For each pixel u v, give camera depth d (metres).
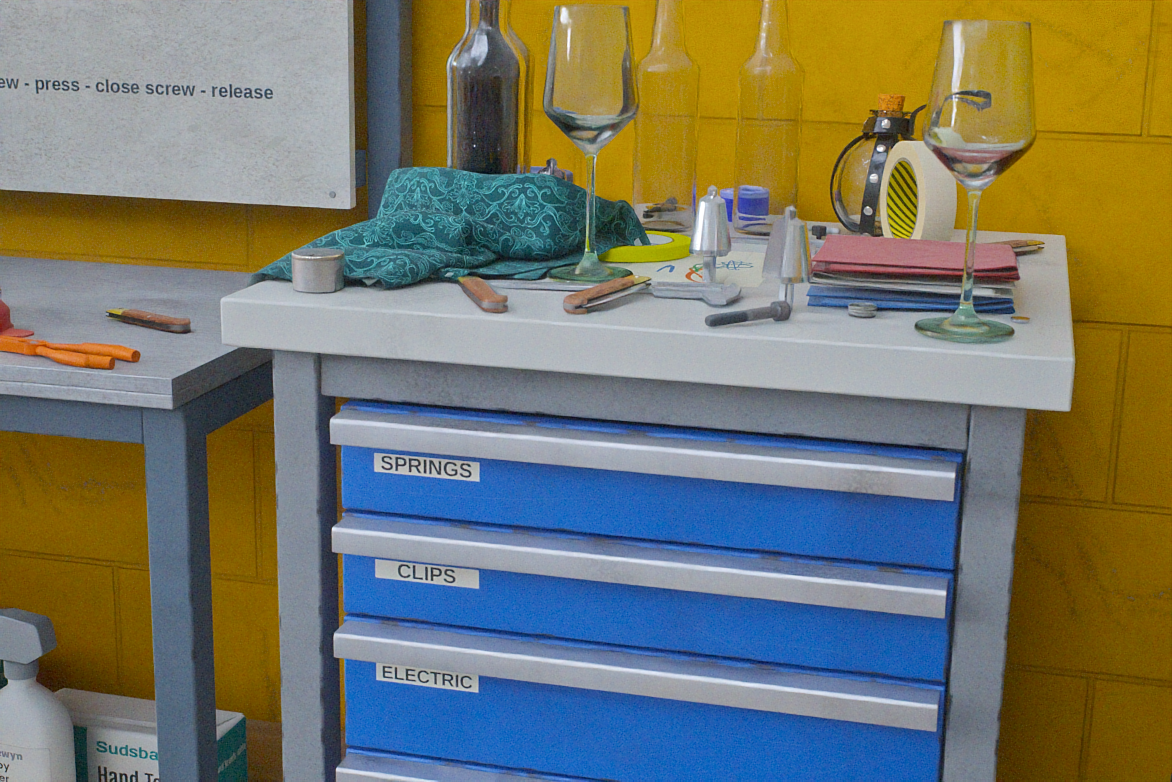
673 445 1.322
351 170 1.868
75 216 2.106
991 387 1.242
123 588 2.211
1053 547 1.895
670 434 1.344
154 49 1.887
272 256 2.052
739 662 1.375
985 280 1.399
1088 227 1.808
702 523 1.353
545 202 1.541
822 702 1.330
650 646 1.389
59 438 2.184
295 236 2.038
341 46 1.832
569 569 1.358
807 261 1.347
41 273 1.944
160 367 1.517
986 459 1.285
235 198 1.904
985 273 1.365
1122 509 1.867
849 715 1.327
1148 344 1.820
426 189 1.617
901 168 1.616
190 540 1.477
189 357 1.556
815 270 1.391
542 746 1.434
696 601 1.370
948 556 1.309
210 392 1.496
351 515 1.430
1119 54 1.761
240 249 2.060
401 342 1.350
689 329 1.296
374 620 1.448
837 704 1.328
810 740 1.372
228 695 2.208
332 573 1.475
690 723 1.395
